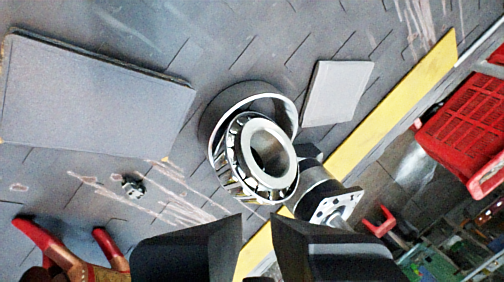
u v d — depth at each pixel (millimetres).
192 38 267
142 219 379
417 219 4241
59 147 247
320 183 369
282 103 343
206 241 94
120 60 245
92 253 373
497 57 1187
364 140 525
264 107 362
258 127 316
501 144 1070
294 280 112
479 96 1183
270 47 314
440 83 554
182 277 94
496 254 4387
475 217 4759
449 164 1239
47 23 209
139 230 389
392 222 2962
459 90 1240
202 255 92
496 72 925
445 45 465
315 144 467
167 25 249
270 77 339
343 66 367
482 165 1086
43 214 303
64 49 206
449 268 4668
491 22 501
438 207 4417
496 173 1325
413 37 420
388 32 391
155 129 282
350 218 2851
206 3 254
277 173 328
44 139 237
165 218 398
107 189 323
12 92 207
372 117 491
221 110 297
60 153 272
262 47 308
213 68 296
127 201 348
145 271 94
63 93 223
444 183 3751
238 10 272
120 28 233
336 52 366
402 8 376
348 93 405
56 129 237
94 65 221
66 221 323
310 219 352
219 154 300
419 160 2808
